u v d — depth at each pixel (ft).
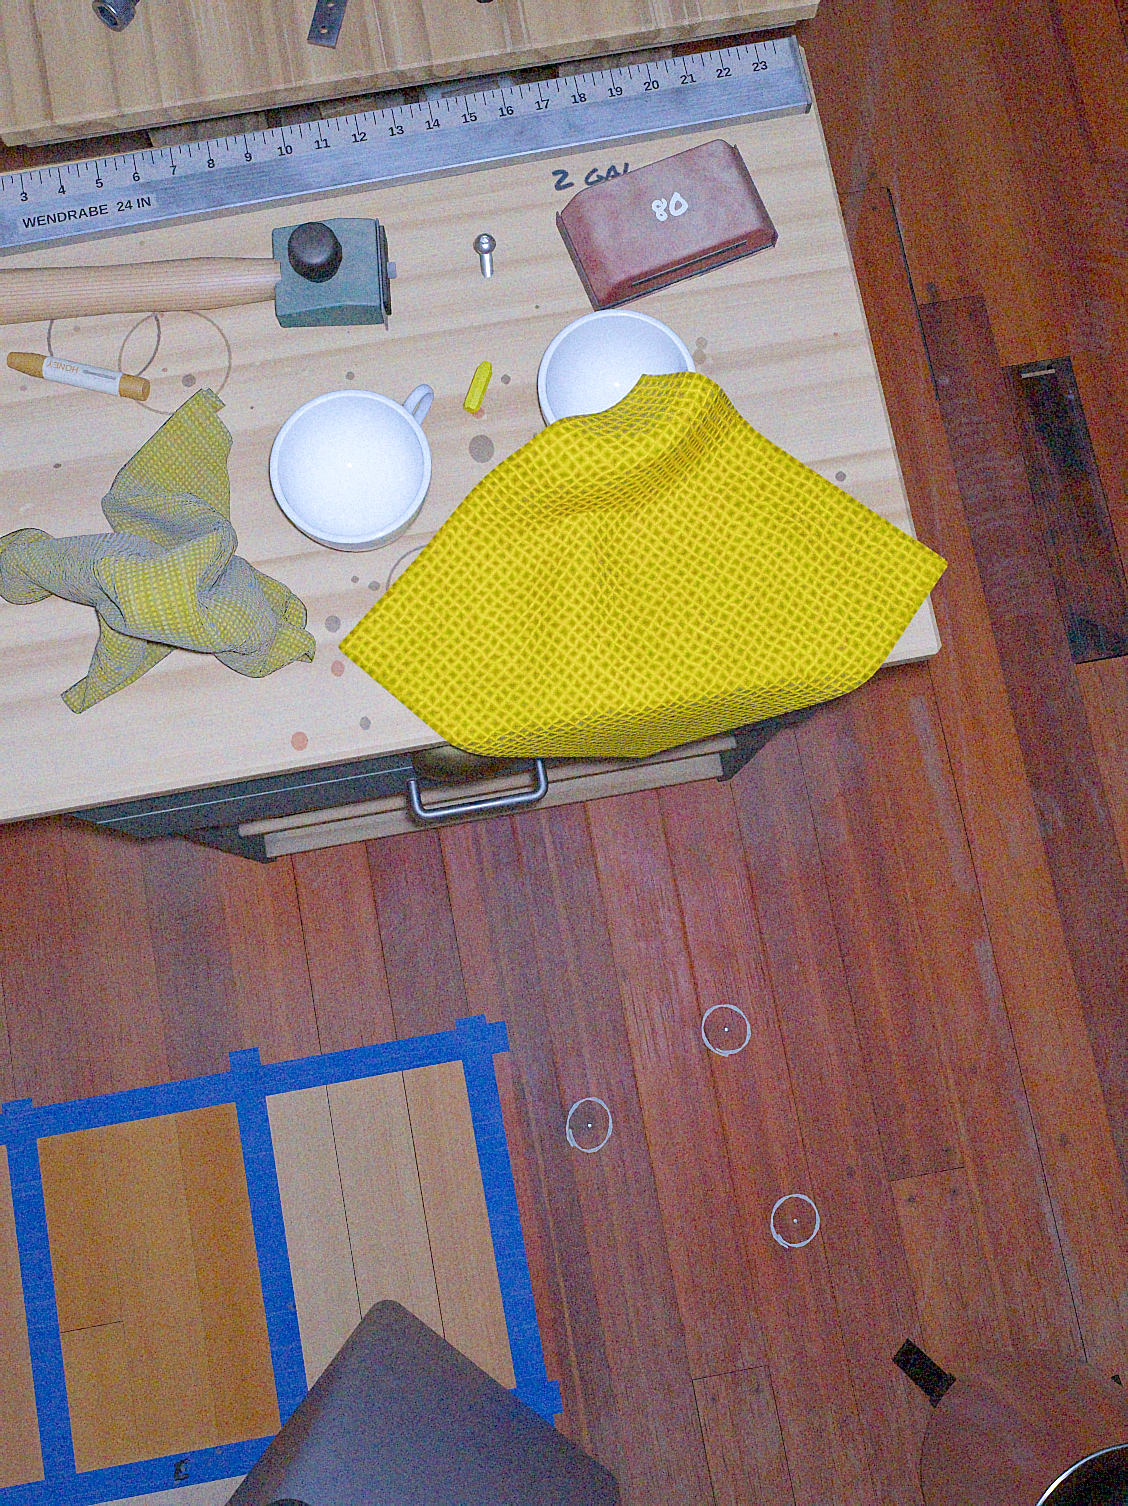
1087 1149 5.141
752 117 2.897
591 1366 5.007
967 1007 5.220
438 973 5.224
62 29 2.940
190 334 2.834
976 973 5.240
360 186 2.860
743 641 2.730
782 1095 5.163
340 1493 3.279
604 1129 5.139
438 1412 4.240
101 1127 5.126
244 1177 5.102
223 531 2.480
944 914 5.274
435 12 2.954
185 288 2.747
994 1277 5.067
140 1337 5.011
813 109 2.925
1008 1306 5.051
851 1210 5.100
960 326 5.652
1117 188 5.754
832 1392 4.999
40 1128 5.121
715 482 2.779
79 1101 5.138
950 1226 5.094
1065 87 5.826
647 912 5.267
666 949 5.246
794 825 5.324
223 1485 4.934
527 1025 5.197
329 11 2.936
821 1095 5.164
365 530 2.719
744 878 5.290
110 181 2.844
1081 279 5.689
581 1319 5.033
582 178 2.896
